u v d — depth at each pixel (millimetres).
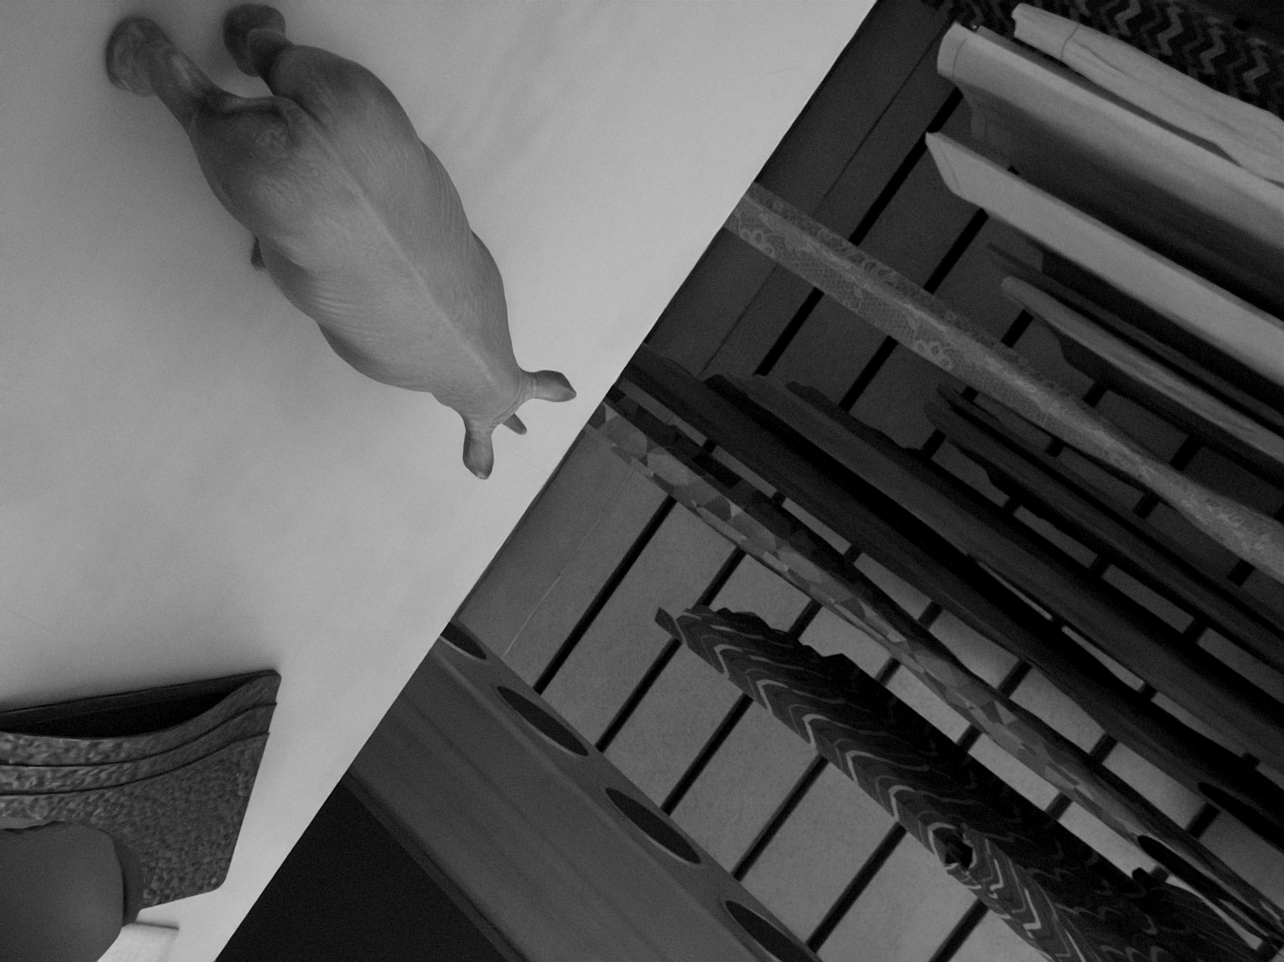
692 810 1768
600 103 445
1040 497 1299
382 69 396
